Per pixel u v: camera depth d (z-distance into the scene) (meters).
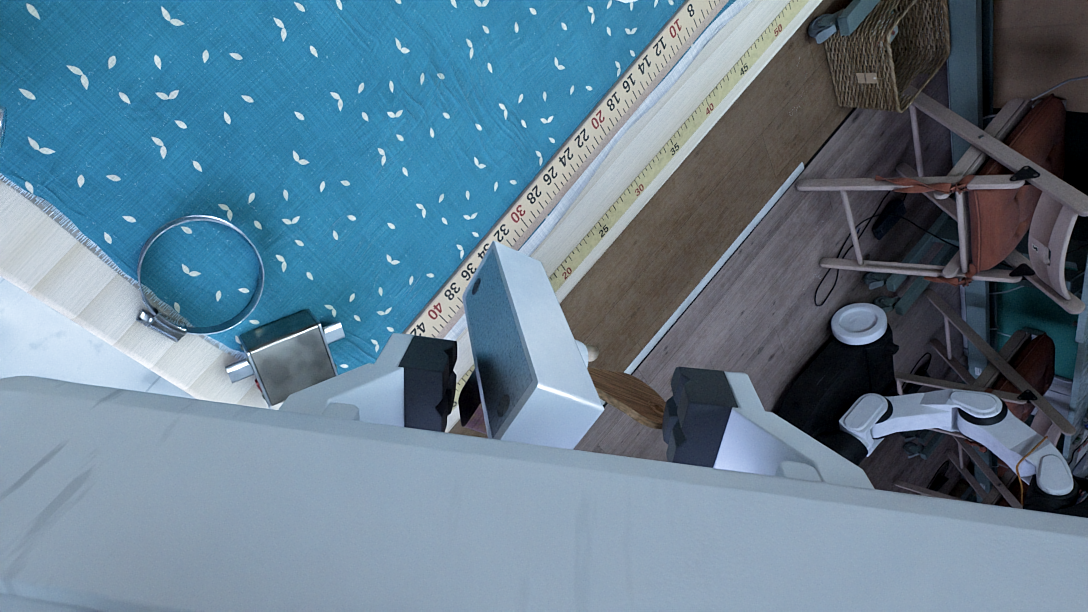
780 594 0.067
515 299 0.128
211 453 0.084
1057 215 1.627
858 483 0.096
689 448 0.122
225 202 0.369
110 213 0.341
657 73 0.492
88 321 0.356
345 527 0.073
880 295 2.754
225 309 0.394
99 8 0.305
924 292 2.960
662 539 0.073
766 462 0.109
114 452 0.083
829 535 0.075
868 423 2.431
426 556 0.070
